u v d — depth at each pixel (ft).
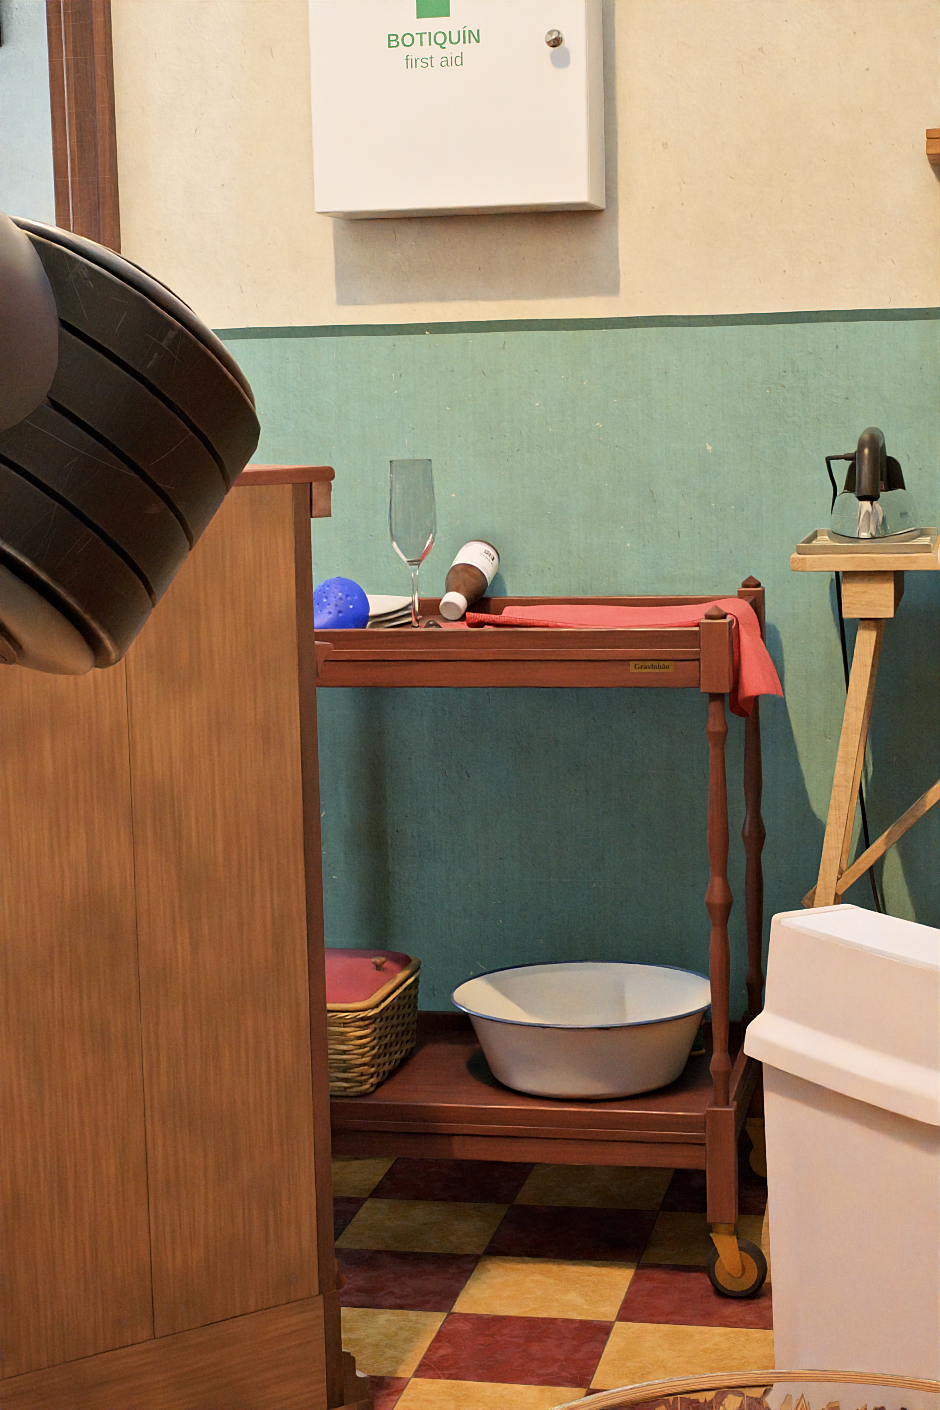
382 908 11.493
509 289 10.996
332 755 11.447
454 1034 11.175
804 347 10.764
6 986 7.548
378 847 11.459
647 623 10.019
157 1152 7.903
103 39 11.134
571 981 10.886
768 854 11.087
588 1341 9.293
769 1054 8.292
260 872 8.027
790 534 10.882
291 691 8.032
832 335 10.733
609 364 10.948
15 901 7.539
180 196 11.250
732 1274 9.656
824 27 10.572
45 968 7.618
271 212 11.173
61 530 1.877
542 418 11.041
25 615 1.903
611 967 10.897
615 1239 10.391
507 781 11.291
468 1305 9.684
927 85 10.516
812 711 10.963
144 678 7.722
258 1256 8.157
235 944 7.998
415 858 11.429
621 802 11.195
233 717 7.917
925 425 10.701
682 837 11.158
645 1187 11.044
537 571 11.136
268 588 7.948
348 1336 9.403
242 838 7.977
